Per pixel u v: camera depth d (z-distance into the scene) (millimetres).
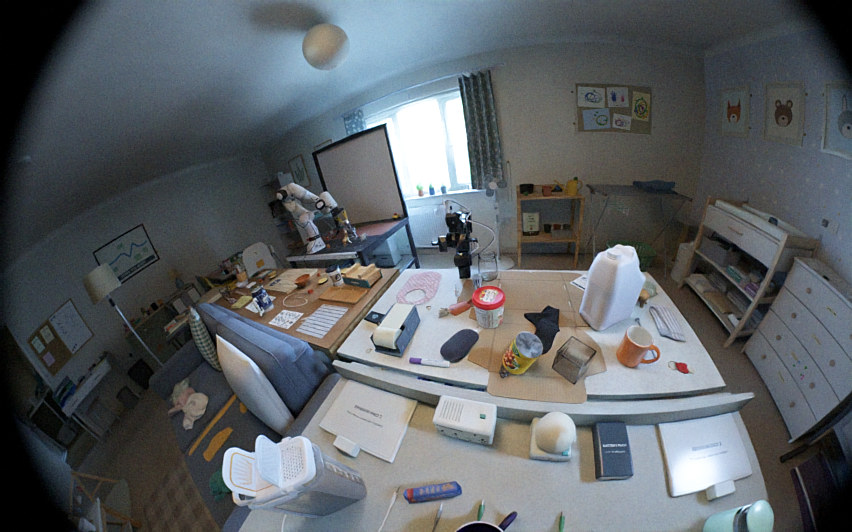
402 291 989
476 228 2725
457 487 297
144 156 872
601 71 1321
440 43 1427
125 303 1125
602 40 1128
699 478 157
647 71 1118
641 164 1652
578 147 1828
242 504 141
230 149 2211
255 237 3202
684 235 1613
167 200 1652
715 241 1085
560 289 797
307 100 1919
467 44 1490
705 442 204
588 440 336
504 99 1803
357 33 1031
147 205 1370
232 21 417
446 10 948
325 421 463
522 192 2134
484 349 622
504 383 510
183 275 1997
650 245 1881
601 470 258
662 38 796
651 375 403
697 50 686
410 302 901
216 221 2471
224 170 2458
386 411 482
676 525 118
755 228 586
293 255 1966
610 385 426
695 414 252
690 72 885
